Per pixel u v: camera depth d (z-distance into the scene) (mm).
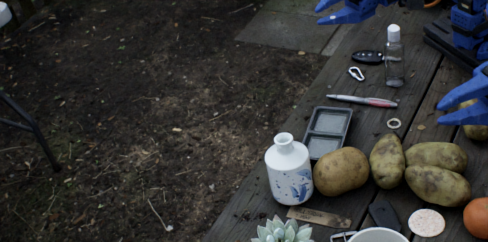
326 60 2619
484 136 977
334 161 935
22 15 3516
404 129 1061
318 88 1195
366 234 696
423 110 1089
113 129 2520
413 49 1236
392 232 684
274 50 2754
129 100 2660
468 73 1145
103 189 2250
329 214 943
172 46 2941
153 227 2059
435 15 1317
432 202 905
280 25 2903
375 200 950
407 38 1270
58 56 3075
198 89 2626
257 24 2949
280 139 925
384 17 1348
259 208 983
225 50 2821
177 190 2172
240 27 2964
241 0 3171
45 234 2126
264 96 2499
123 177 2281
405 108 1102
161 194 2172
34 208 2236
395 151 955
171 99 2608
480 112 676
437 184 890
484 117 678
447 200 887
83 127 2569
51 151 2310
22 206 2261
